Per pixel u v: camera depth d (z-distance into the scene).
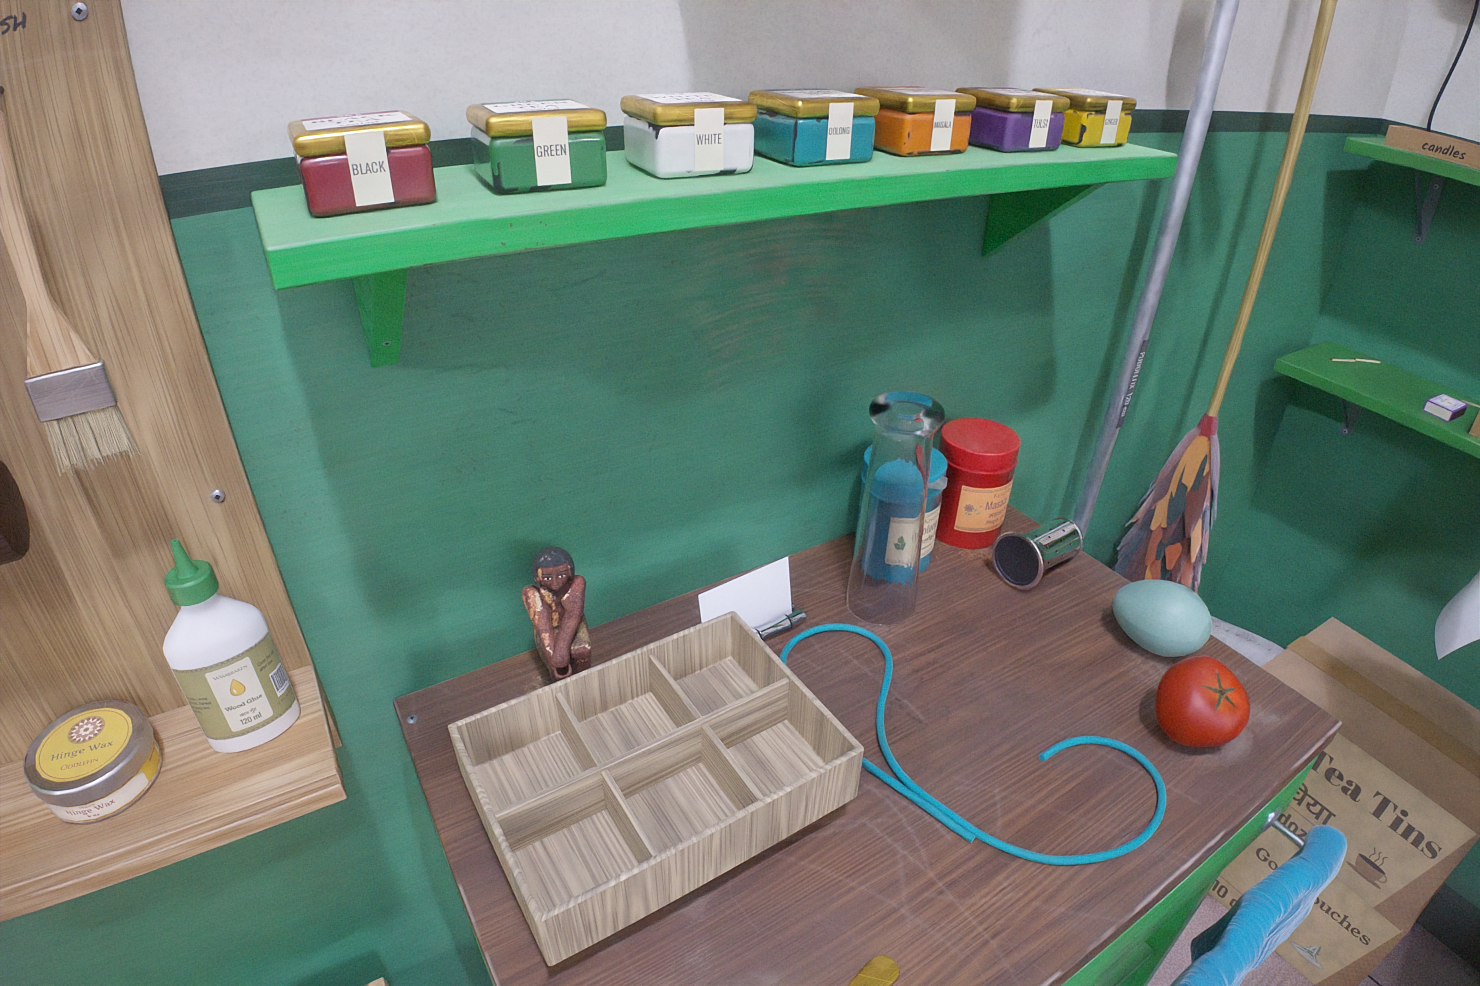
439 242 0.331
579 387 0.545
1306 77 0.728
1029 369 0.813
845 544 0.758
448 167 0.430
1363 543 1.188
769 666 0.529
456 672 0.600
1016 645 0.647
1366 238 1.070
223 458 0.427
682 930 0.440
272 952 0.626
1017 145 0.521
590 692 0.514
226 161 0.374
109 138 0.331
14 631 0.399
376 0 0.377
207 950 0.587
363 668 0.554
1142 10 0.665
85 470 0.388
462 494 0.535
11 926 0.479
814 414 0.678
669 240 0.531
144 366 0.384
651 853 0.407
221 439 0.422
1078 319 0.820
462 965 0.768
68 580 0.406
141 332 0.376
